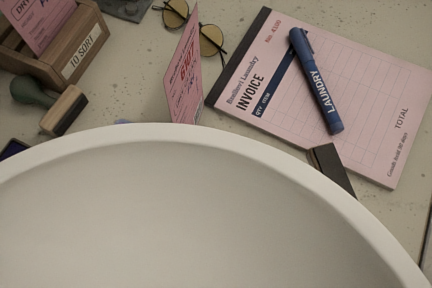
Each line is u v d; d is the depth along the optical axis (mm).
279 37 437
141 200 210
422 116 390
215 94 410
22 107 425
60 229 206
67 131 411
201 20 461
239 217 204
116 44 452
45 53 387
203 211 210
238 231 209
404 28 444
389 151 378
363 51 424
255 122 397
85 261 219
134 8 456
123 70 438
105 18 468
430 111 402
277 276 205
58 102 397
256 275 212
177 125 171
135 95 425
